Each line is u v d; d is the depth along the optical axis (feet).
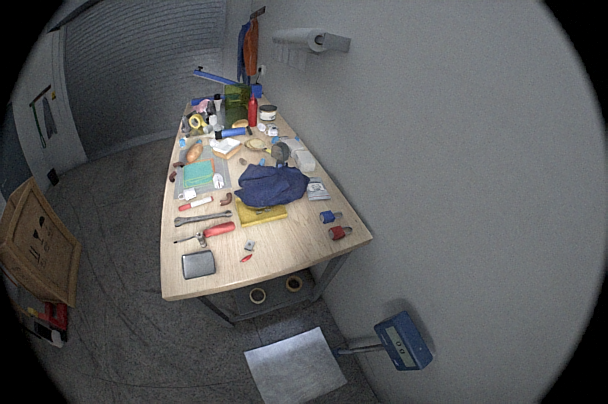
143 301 3.225
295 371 2.794
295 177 2.503
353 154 2.332
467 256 1.138
